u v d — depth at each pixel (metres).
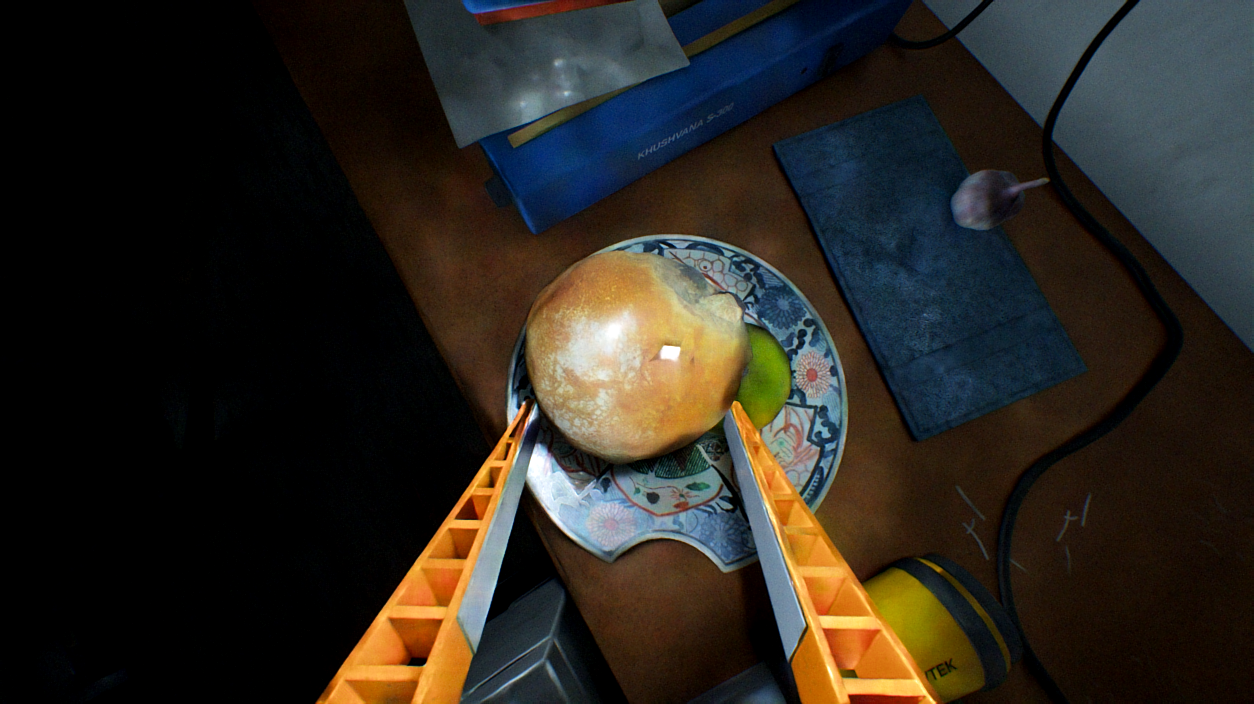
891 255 0.382
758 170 0.404
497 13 0.222
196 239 1.339
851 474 0.345
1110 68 0.368
